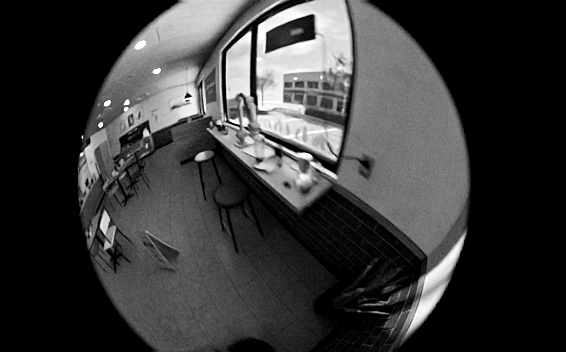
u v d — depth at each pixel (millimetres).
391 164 425
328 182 776
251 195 2030
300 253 1295
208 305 752
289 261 1223
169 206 1702
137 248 922
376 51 203
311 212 1056
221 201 978
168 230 1344
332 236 928
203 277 982
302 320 709
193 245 1261
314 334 566
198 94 4401
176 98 3839
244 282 1019
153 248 751
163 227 1360
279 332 618
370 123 449
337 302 504
